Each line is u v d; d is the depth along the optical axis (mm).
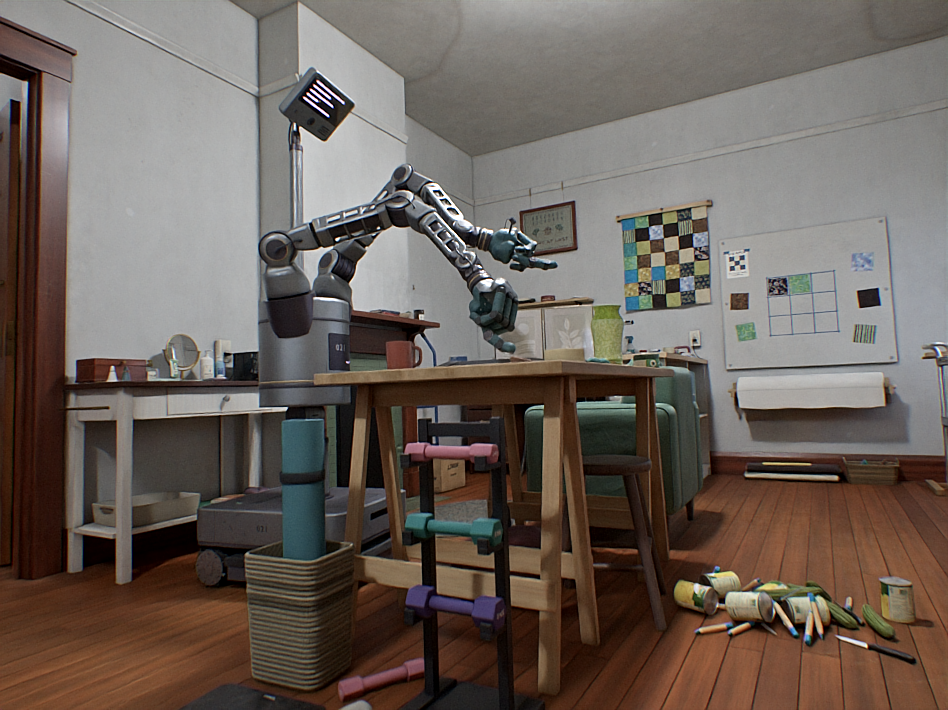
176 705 1344
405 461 1263
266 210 3447
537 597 1387
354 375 1640
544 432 1467
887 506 3187
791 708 1248
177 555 2655
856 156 4176
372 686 1371
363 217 2182
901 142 4051
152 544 2775
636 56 4078
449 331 5184
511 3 3477
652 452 2309
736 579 1895
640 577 2094
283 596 1404
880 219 4064
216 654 1607
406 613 1245
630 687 1357
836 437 4161
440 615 1835
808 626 1582
